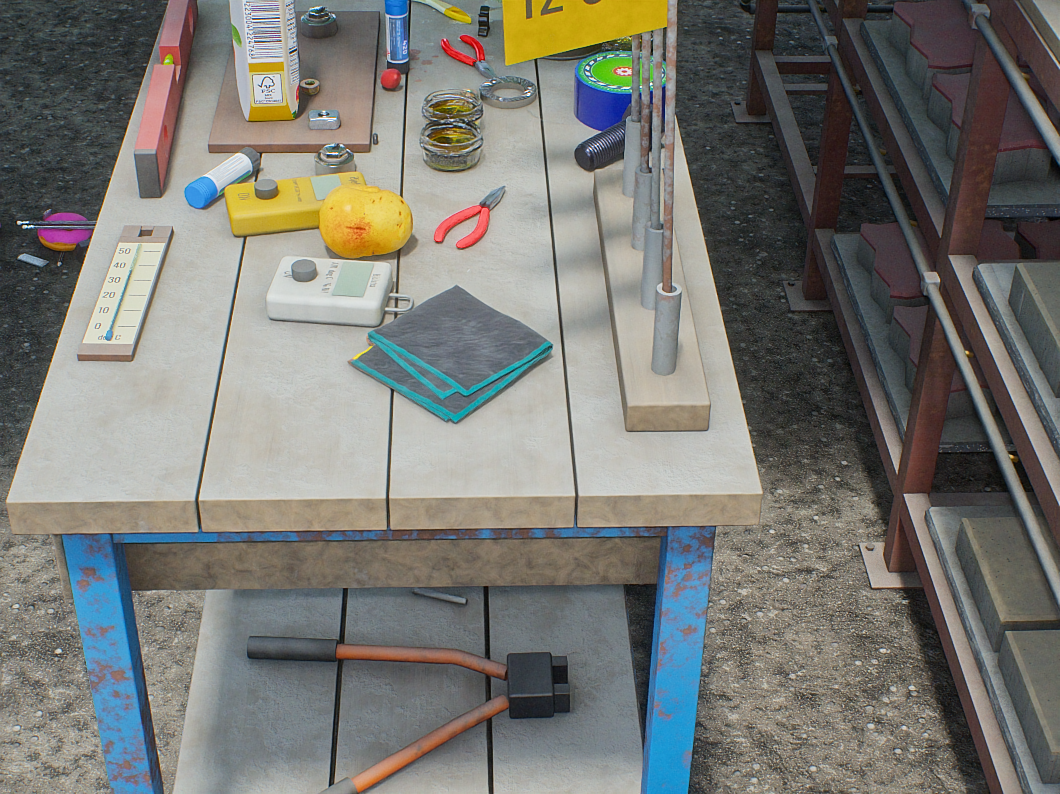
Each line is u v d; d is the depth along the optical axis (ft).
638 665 7.856
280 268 5.167
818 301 10.321
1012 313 6.807
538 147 6.001
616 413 4.753
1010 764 6.718
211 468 4.531
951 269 7.233
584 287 5.273
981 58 6.790
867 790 7.279
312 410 4.743
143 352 4.957
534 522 4.514
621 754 6.315
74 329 5.046
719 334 5.076
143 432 4.652
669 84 4.219
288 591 6.995
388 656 6.613
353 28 6.684
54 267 10.531
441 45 6.626
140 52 13.009
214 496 4.438
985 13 6.674
